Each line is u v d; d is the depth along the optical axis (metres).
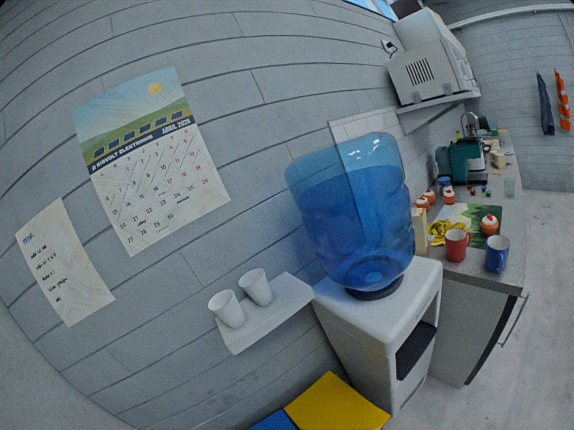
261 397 0.623
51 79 0.199
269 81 0.531
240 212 0.534
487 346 0.438
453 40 0.922
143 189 0.399
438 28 0.682
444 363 0.653
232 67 0.469
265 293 0.481
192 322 0.483
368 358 0.476
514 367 0.450
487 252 0.403
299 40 0.564
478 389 0.515
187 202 0.457
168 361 0.445
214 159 0.484
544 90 0.705
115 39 0.276
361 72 0.735
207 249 0.496
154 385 0.415
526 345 0.486
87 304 0.326
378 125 0.788
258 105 0.527
